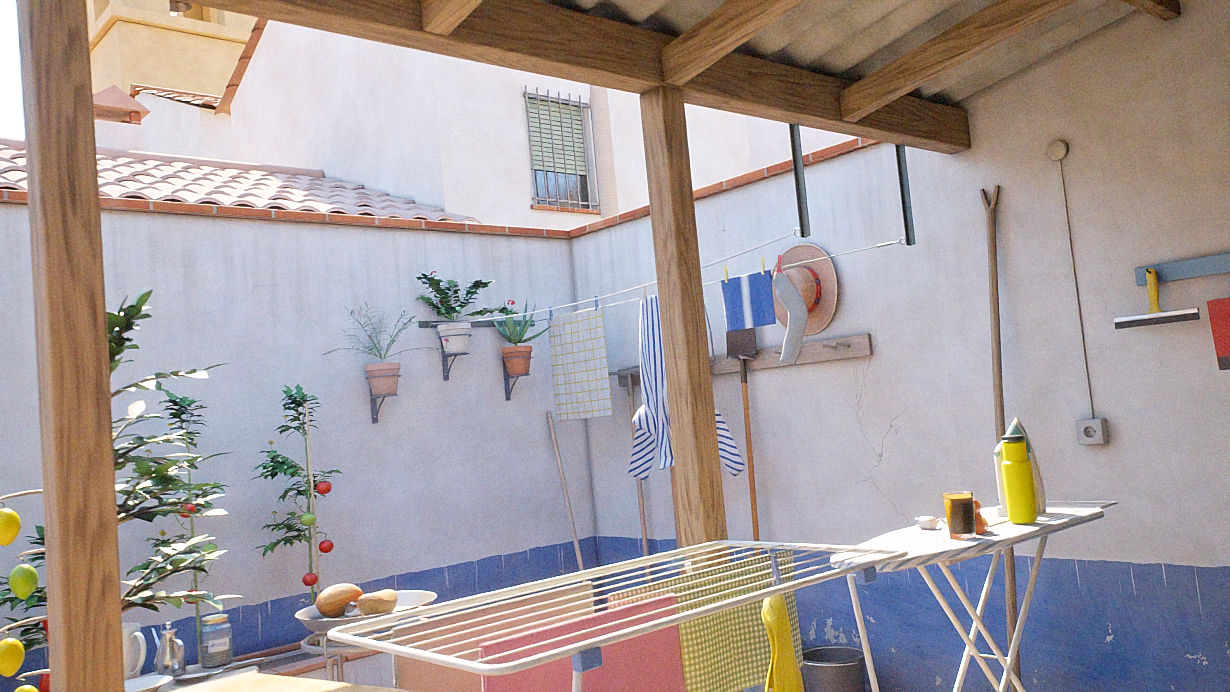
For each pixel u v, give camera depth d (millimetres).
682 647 1984
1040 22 3244
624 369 5201
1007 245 3661
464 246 5086
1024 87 3605
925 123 3558
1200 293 3194
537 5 2424
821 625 4319
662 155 2677
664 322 2684
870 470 4117
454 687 1794
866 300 4114
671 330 2665
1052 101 3531
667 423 4441
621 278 5240
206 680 2834
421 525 4740
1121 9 3246
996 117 3684
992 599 3734
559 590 1969
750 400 4592
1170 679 3287
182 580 4014
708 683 2011
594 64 2526
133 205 4025
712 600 2058
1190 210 3211
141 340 4017
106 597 1658
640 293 5133
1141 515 3339
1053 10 2753
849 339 4151
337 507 4475
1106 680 3437
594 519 5437
